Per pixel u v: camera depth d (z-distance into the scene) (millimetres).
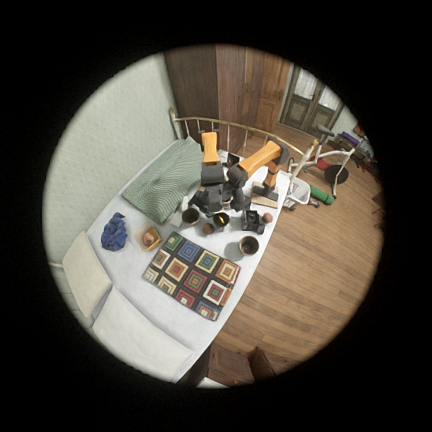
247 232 733
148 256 697
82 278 503
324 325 795
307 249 1223
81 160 599
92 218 879
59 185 510
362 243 1134
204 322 521
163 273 624
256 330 904
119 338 368
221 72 637
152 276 597
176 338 479
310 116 2016
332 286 983
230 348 835
